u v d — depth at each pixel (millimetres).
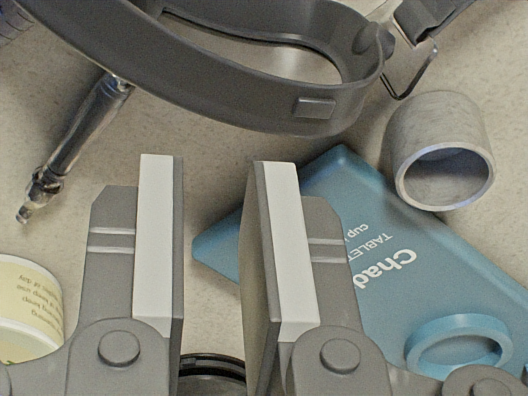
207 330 483
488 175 352
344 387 108
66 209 407
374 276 423
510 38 338
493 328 447
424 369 475
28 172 388
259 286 128
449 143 337
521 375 497
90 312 119
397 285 429
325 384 108
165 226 128
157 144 377
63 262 436
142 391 104
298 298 120
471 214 416
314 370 109
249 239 142
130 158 383
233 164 387
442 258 414
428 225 398
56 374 110
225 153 382
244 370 506
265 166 141
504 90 358
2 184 394
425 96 356
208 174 392
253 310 133
